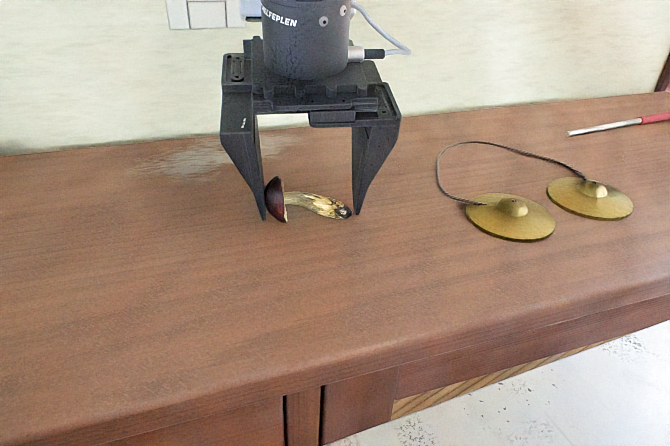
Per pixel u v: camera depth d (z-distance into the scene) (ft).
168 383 0.814
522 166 1.541
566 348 1.219
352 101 1.040
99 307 0.954
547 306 1.016
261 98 1.019
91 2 1.384
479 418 0.687
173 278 1.033
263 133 1.670
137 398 0.788
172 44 1.512
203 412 0.830
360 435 0.658
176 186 1.351
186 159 1.483
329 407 1.017
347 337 0.915
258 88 1.022
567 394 0.727
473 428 0.674
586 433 0.674
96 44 1.444
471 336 0.976
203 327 0.921
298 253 1.122
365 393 1.033
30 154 1.473
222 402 0.833
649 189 1.448
